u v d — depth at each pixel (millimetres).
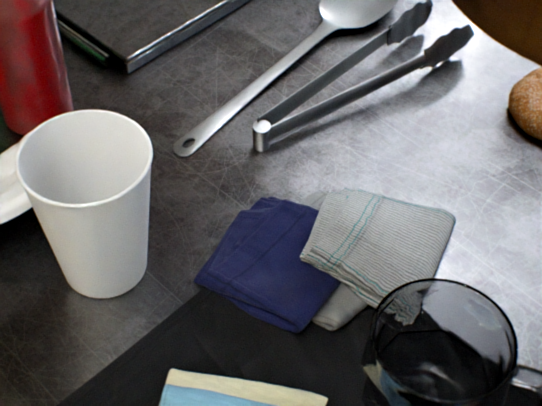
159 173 741
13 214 648
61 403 598
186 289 662
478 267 680
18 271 671
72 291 660
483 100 807
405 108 798
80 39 835
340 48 854
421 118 790
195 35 864
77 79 818
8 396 601
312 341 633
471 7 374
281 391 594
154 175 739
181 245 690
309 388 608
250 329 639
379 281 637
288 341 633
